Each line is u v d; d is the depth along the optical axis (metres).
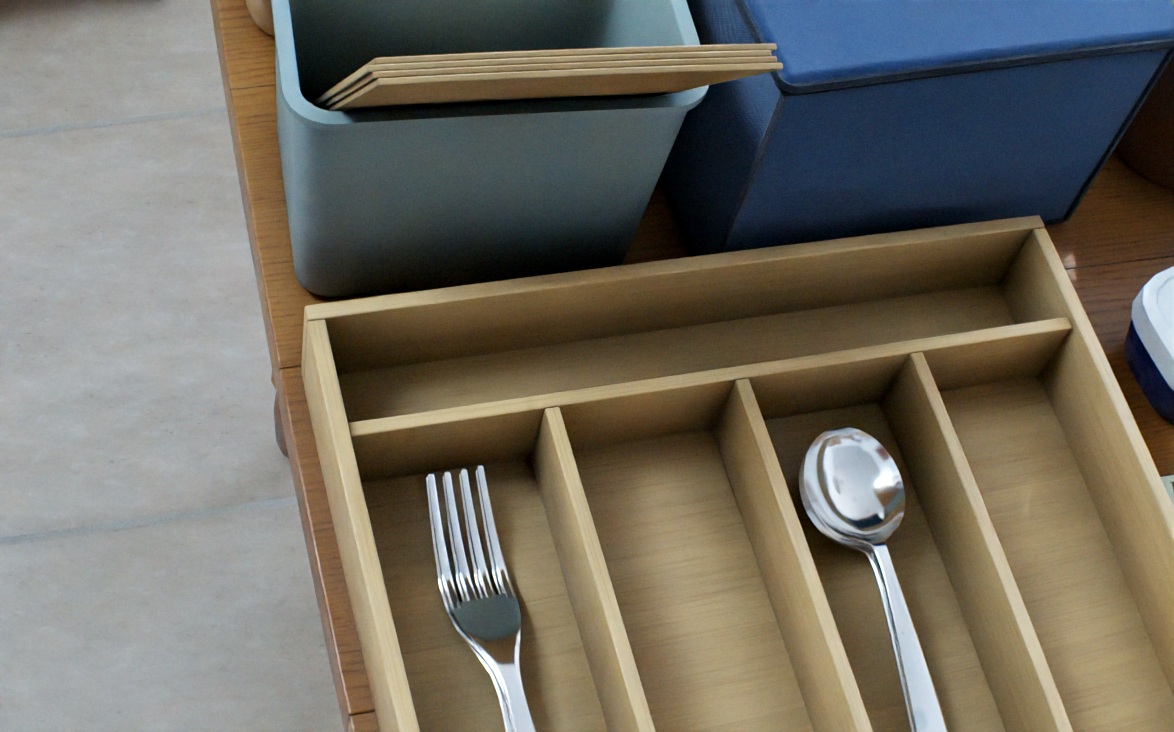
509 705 0.606
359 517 0.604
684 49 0.520
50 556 1.412
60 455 1.465
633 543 0.668
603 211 0.690
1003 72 0.674
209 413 1.516
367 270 0.693
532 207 0.677
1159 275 0.741
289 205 0.699
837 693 0.610
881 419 0.721
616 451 0.689
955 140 0.705
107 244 1.593
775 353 0.729
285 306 0.705
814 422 0.714
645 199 0.692
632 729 0.590
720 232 0.722
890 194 0.726
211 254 1.608
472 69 0.500
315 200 0.645
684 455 0.694
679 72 0.516
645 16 0.690
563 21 0.745
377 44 0.731
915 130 0.689
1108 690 0.668
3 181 1.611
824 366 0.681
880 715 0.645
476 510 0.664
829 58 0.638
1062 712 0.614
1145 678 0.674
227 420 1.515
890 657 0.660
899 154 0.700
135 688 1.364
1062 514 0.711
